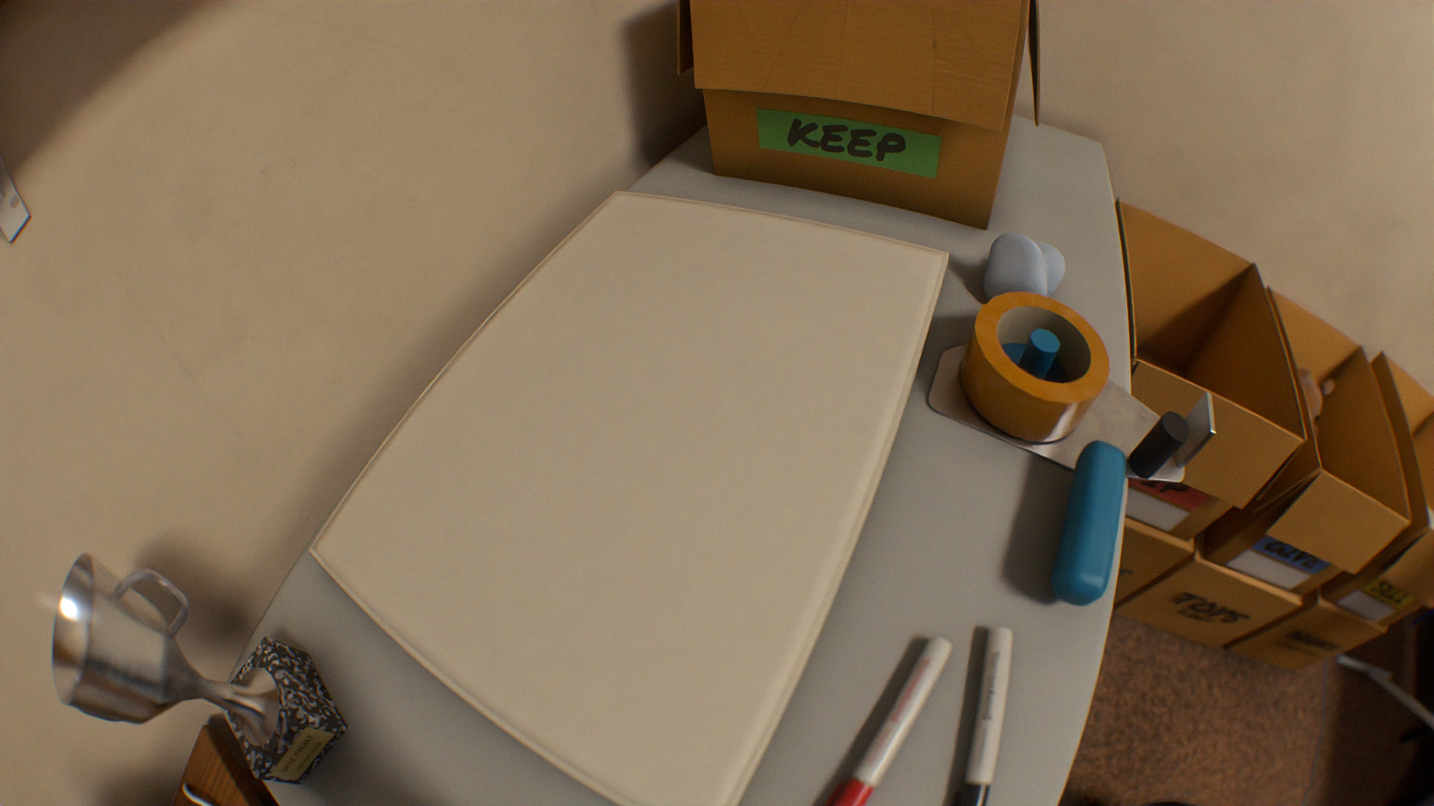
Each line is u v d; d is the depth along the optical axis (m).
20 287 0.089
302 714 0.229
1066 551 0.264
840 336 0.400
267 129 0.243
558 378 0.406
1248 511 0.546
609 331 0.430
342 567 0.322
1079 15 0.523
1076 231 0.493
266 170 0.258
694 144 0.668
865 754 0.240
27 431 0.112
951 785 0.229
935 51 0.362
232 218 0.247
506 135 0.458
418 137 0.371
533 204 0.533
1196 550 0.654
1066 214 0.514
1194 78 0.477
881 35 0.372
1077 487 0.288
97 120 0.108
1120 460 0.283
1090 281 0.444
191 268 0.228
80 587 0.121
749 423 0.362
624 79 0.570
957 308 0.435
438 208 0.425
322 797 0.232
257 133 0.237
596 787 0.233
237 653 0.319
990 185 0.456
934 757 0.241
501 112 0.439
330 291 0.353
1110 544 0.254
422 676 0.292
